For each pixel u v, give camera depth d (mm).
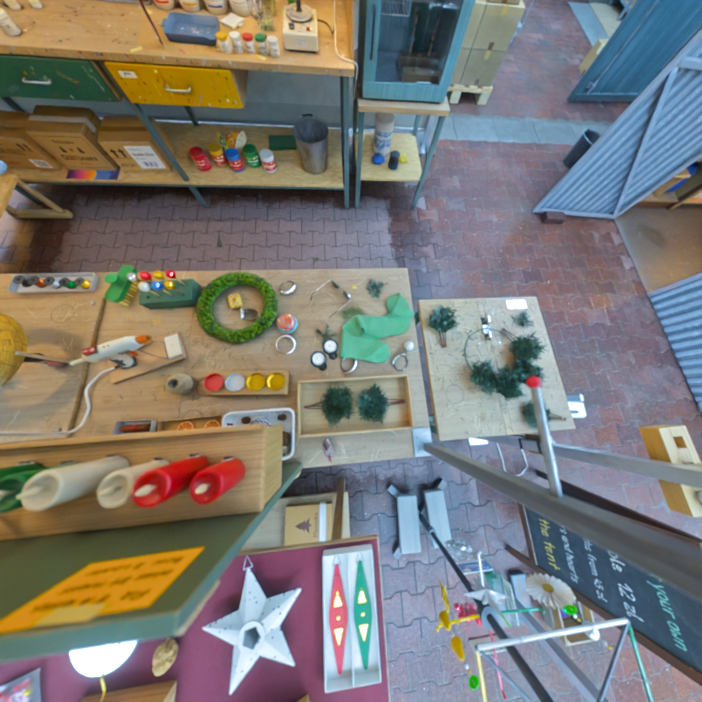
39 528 350
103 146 1523
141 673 574
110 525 358
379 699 595
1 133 1454
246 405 766
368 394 768
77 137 1471
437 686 1209
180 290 806
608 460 766
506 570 1377
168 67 1121
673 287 1866
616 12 3431
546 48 3020
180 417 740
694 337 1775
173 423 730
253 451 402
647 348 1880
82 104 1844
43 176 1620
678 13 2165
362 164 1827
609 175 1846
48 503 283
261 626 571
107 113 1907
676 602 765
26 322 768
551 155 2443
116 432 700
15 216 1737
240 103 1269
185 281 817
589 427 1658
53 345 755
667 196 2260
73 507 360
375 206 2062
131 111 1906
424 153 2293
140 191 1907
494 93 2665
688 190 2216
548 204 2127
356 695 594
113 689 562
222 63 1126
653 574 194
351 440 762
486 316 932
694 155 1705
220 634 573
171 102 1245
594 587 983
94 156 1582
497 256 2018
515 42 3000
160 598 209
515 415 829
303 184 1787
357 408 786
